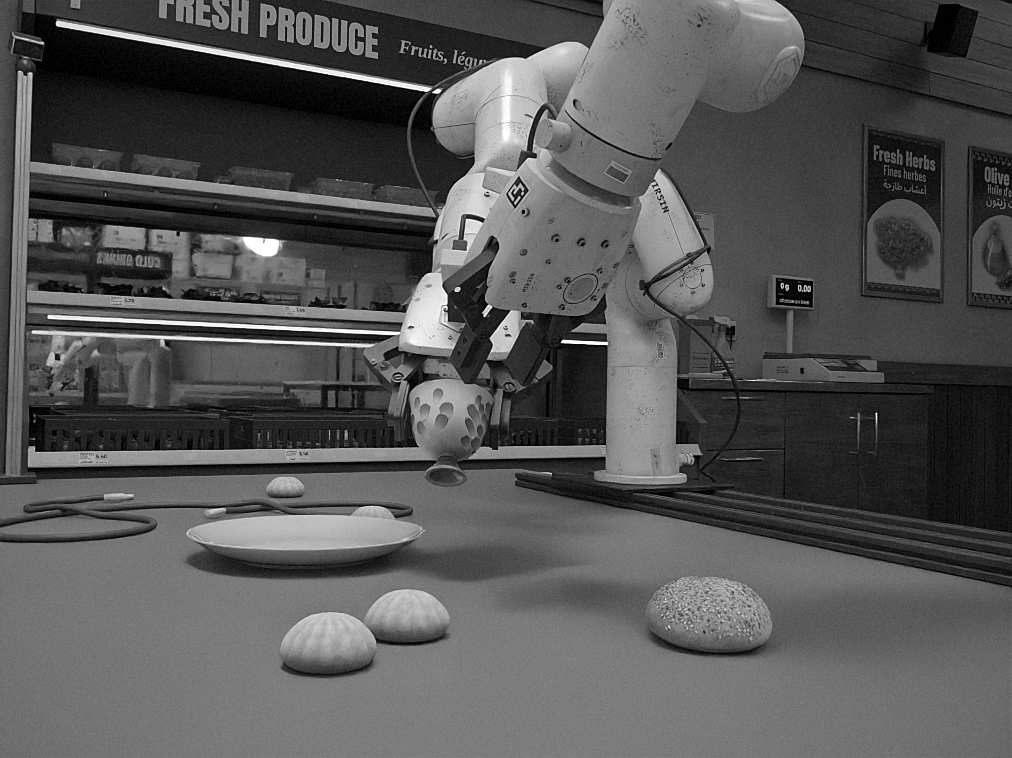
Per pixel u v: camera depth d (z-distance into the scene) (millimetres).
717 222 4082
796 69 644
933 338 4718
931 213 4711
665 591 571
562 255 656
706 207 4054
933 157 4722
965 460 4809
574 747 398
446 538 951
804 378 3856
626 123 595
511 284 657
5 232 2815
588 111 603
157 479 1483
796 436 3447
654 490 1230
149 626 583
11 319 1389
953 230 4796
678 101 593
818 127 4366
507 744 400
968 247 4842
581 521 1095
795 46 630
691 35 567
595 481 1302
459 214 909
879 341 4539
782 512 1071
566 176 636
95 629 574
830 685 491
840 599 700
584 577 764
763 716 441
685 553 888
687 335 3674
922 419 3762
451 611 638
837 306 4411
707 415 3256
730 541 967
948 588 748
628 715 439
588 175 615
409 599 562
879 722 436
